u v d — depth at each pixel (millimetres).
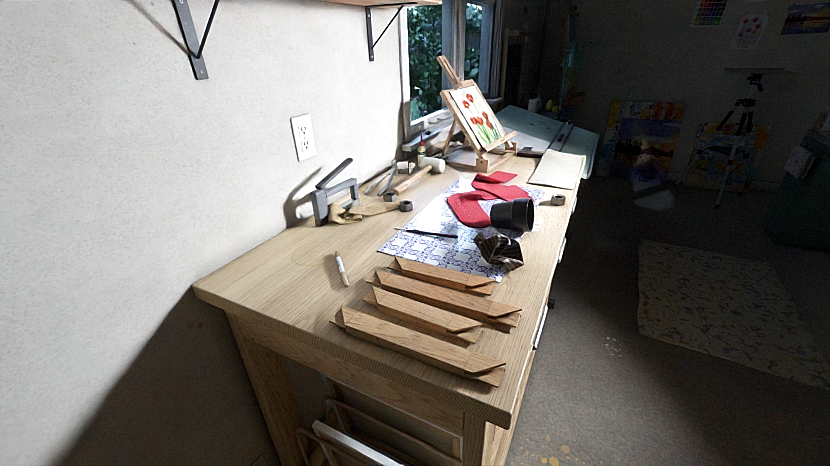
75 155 544
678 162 3553
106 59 555
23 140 492
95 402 634
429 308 632
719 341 1734
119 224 614
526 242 864
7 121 475
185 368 778
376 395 680
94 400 632
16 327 522
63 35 507
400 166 1392
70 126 533
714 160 3347
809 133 2380
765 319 1858
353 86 1102
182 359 768
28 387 548
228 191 788
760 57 2972
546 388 1531
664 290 2090
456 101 1327
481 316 624
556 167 1330
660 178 3562
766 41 2916
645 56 3309
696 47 3124
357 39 1076
